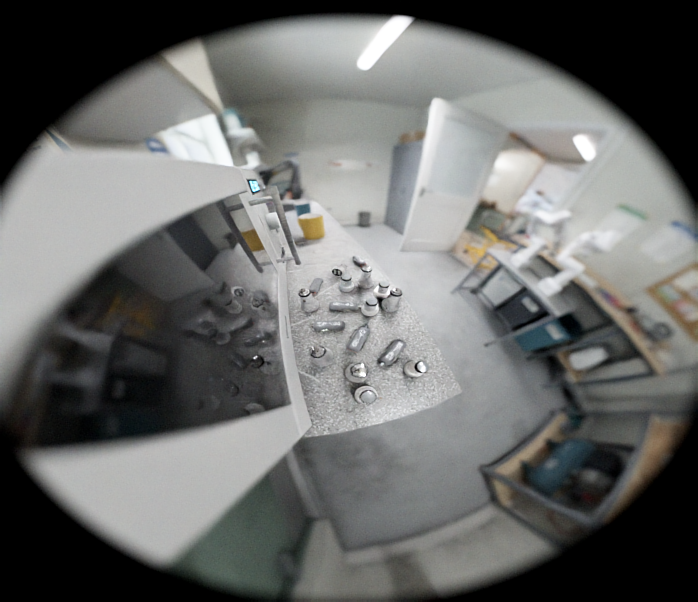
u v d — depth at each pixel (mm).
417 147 1003
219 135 415
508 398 743
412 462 570
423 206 1316
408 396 179
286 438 84
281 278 272
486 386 842
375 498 415
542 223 446
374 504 383
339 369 210
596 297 358
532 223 508
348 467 579
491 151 584
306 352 228
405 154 1226
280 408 105
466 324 1210
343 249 417
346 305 262
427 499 367
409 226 1575
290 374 162
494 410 710
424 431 705
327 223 581
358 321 262
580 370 502
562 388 643
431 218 1471
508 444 512
